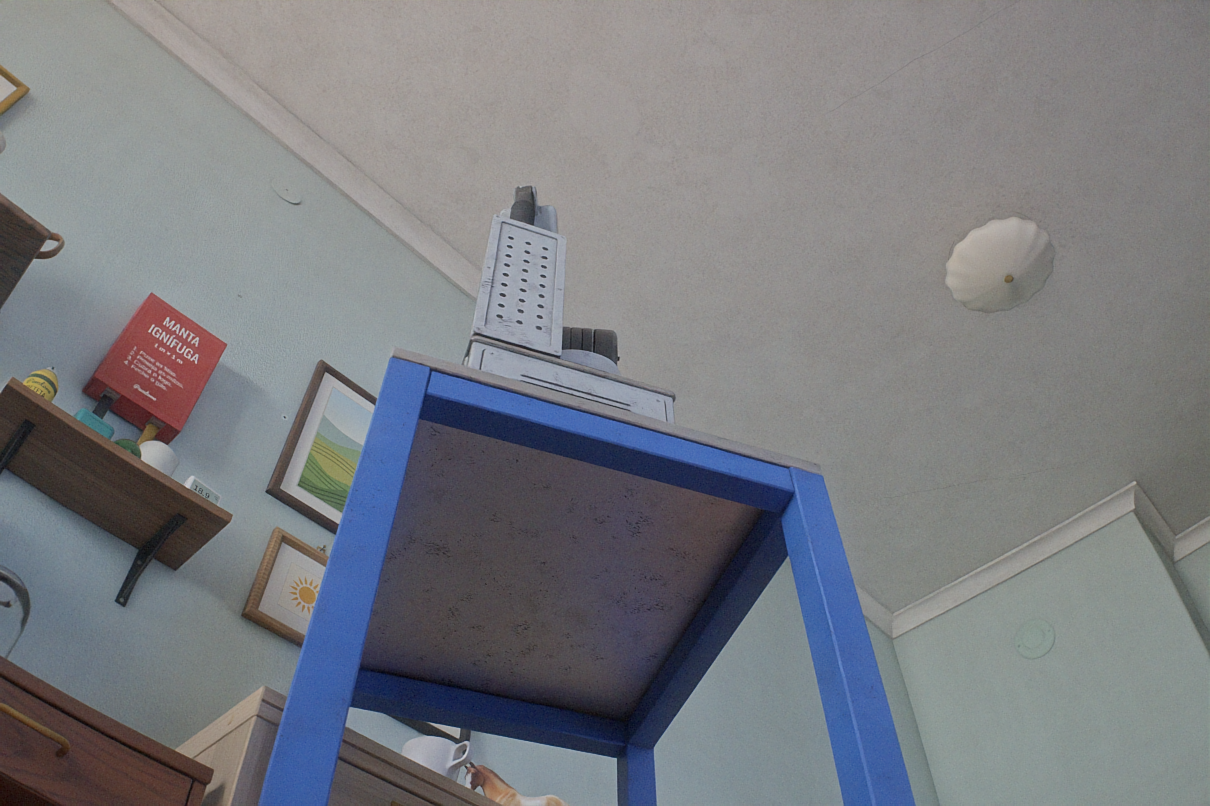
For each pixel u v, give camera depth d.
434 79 2.466
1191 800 2.607
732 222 2.727
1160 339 2.994
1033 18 2.371
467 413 0.795
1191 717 2.775
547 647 1.045
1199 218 2.721
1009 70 2.458
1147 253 2.798
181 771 0.929
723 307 2.906
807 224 2.734
